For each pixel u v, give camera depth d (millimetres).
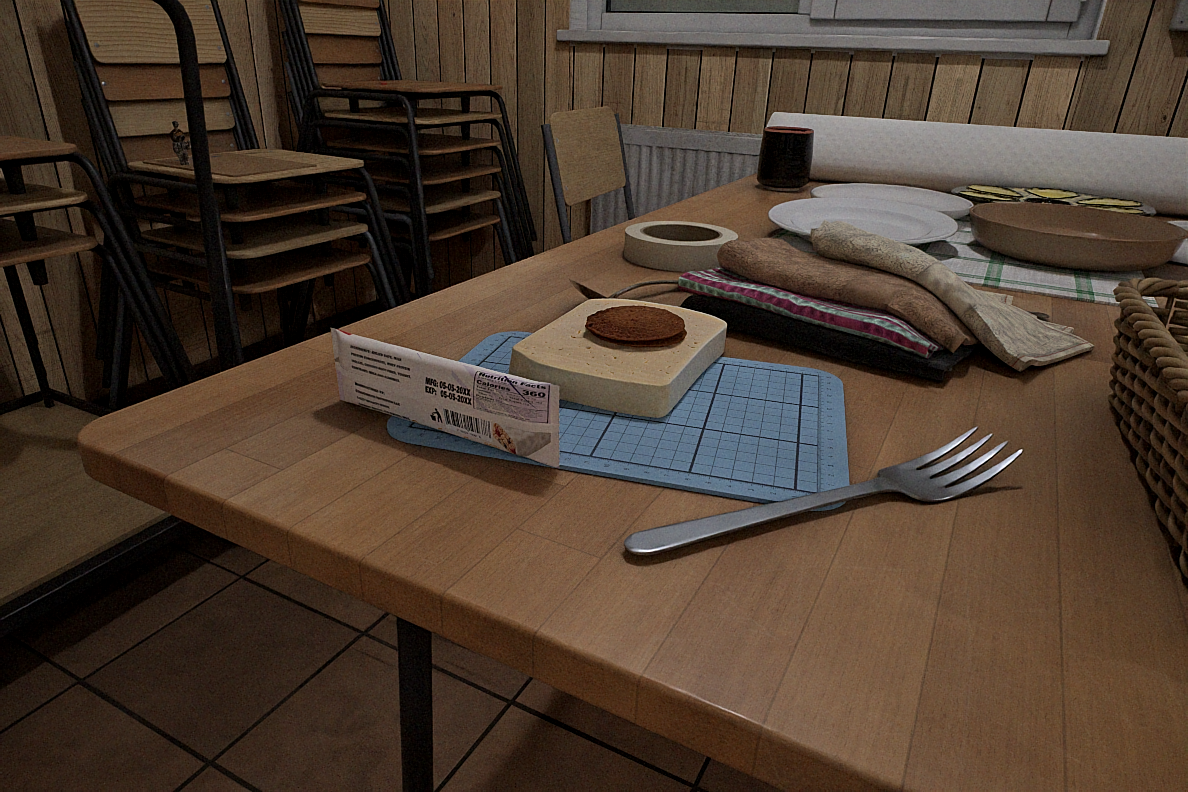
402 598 298
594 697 264
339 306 2598
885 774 220
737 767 243
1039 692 250
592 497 352
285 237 1698
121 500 1381
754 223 939
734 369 494
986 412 450
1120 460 400
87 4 1589
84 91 1627
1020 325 548
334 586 318
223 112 1891
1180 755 229
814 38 1875
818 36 1869
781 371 493
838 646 267
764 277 573
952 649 268
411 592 294
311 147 2093
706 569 305
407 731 644
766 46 1938
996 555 320
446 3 2352
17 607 1133
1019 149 1123
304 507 337
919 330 520
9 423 1640
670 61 2091
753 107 2029
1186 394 300
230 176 1505
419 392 392
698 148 2037
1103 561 318
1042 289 692
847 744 229
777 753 233
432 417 396
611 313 493
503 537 321
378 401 413
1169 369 325
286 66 2068
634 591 291
